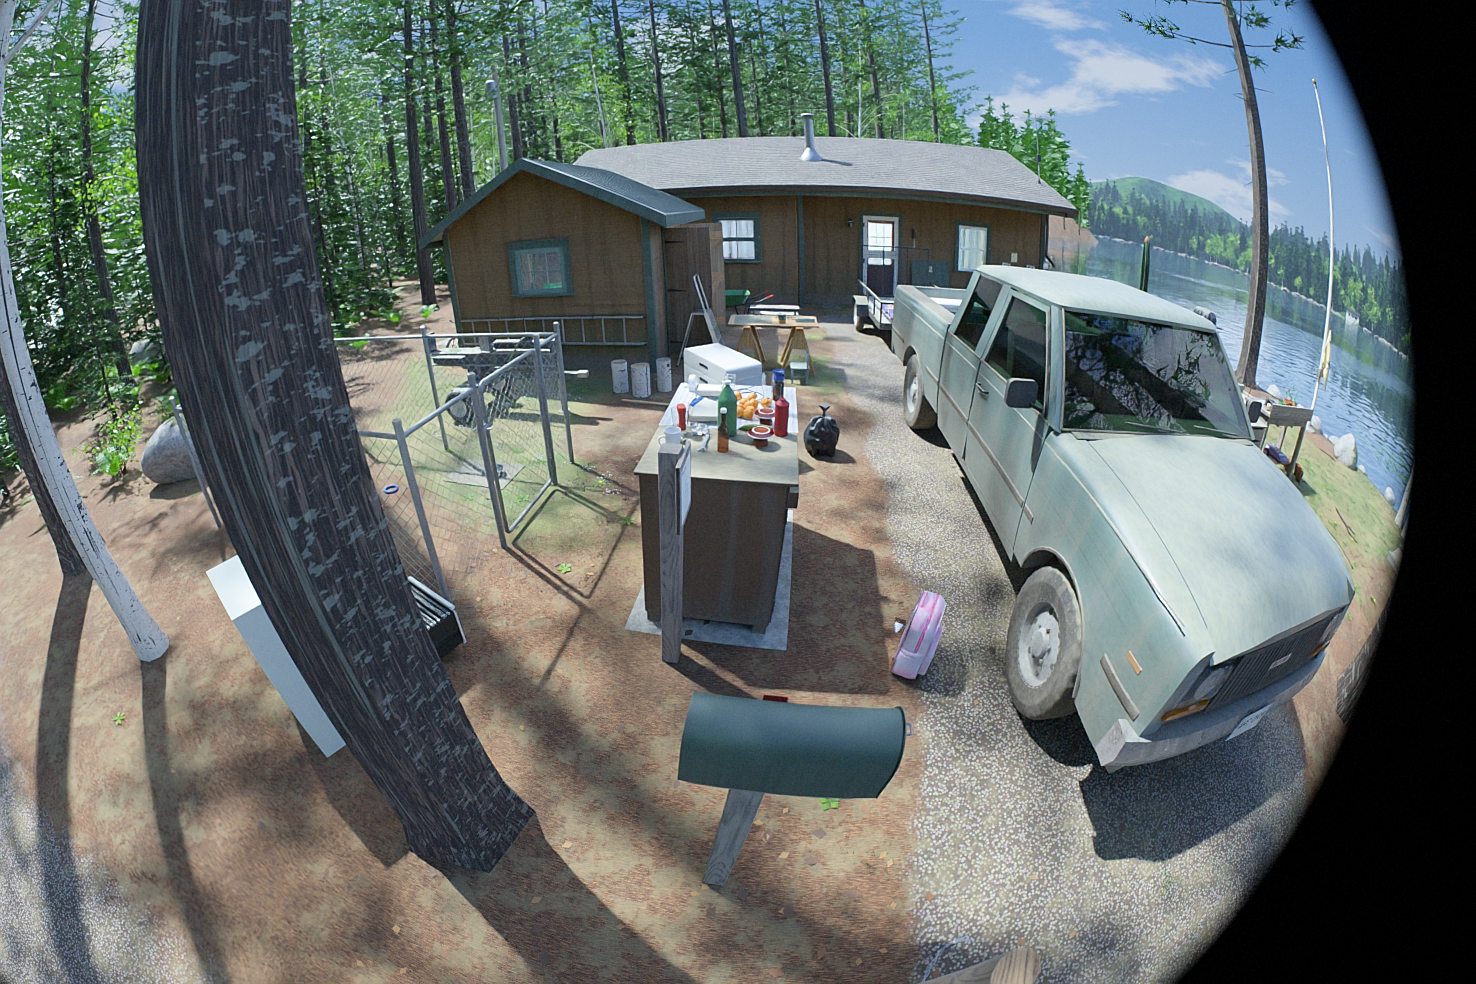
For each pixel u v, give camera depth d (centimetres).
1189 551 86.9
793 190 922.4
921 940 81.3
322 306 97.4
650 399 617.6
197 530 399.1
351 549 107.5
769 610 252.3
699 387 328.0
